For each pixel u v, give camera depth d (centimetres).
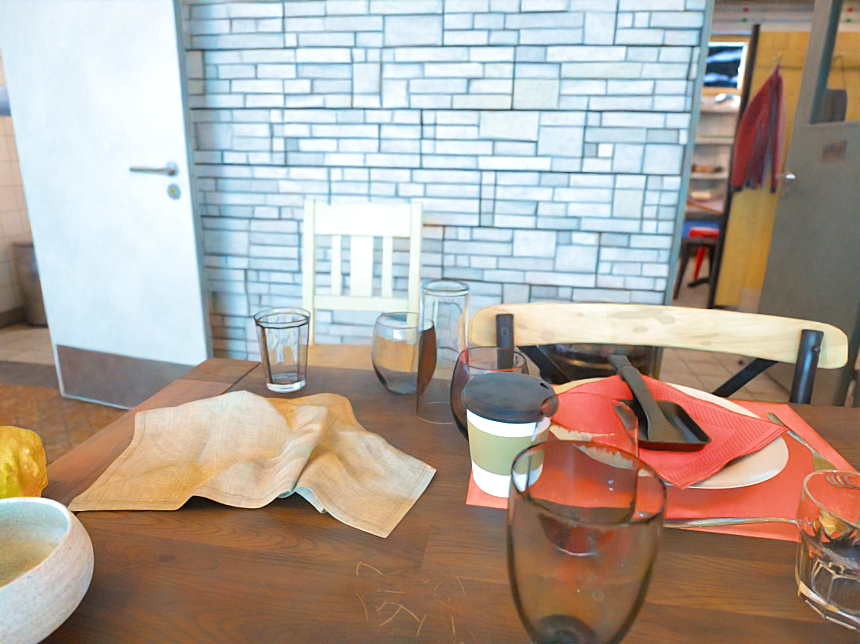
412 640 36.6
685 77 182.3
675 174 192.1
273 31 196.8
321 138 208.2
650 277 200.9
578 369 168.4
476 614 38.8
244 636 36.6
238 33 200.7
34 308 340.6
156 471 53.3
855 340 221.4
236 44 201.0
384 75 196.7
